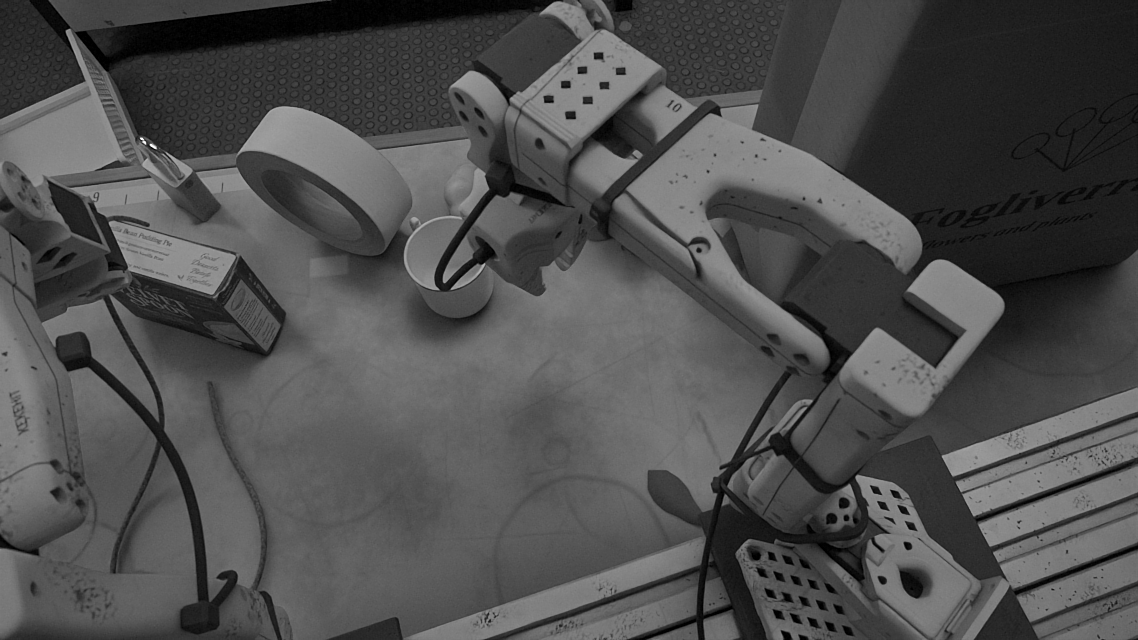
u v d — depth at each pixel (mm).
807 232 260
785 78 423
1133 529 440
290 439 526
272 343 550
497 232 333
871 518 387
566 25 278
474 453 517
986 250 490
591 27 283
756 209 260
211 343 558
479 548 492
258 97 1808
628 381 534
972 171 395
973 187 411
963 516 441
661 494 499
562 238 346
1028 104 349
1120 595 433
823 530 370
